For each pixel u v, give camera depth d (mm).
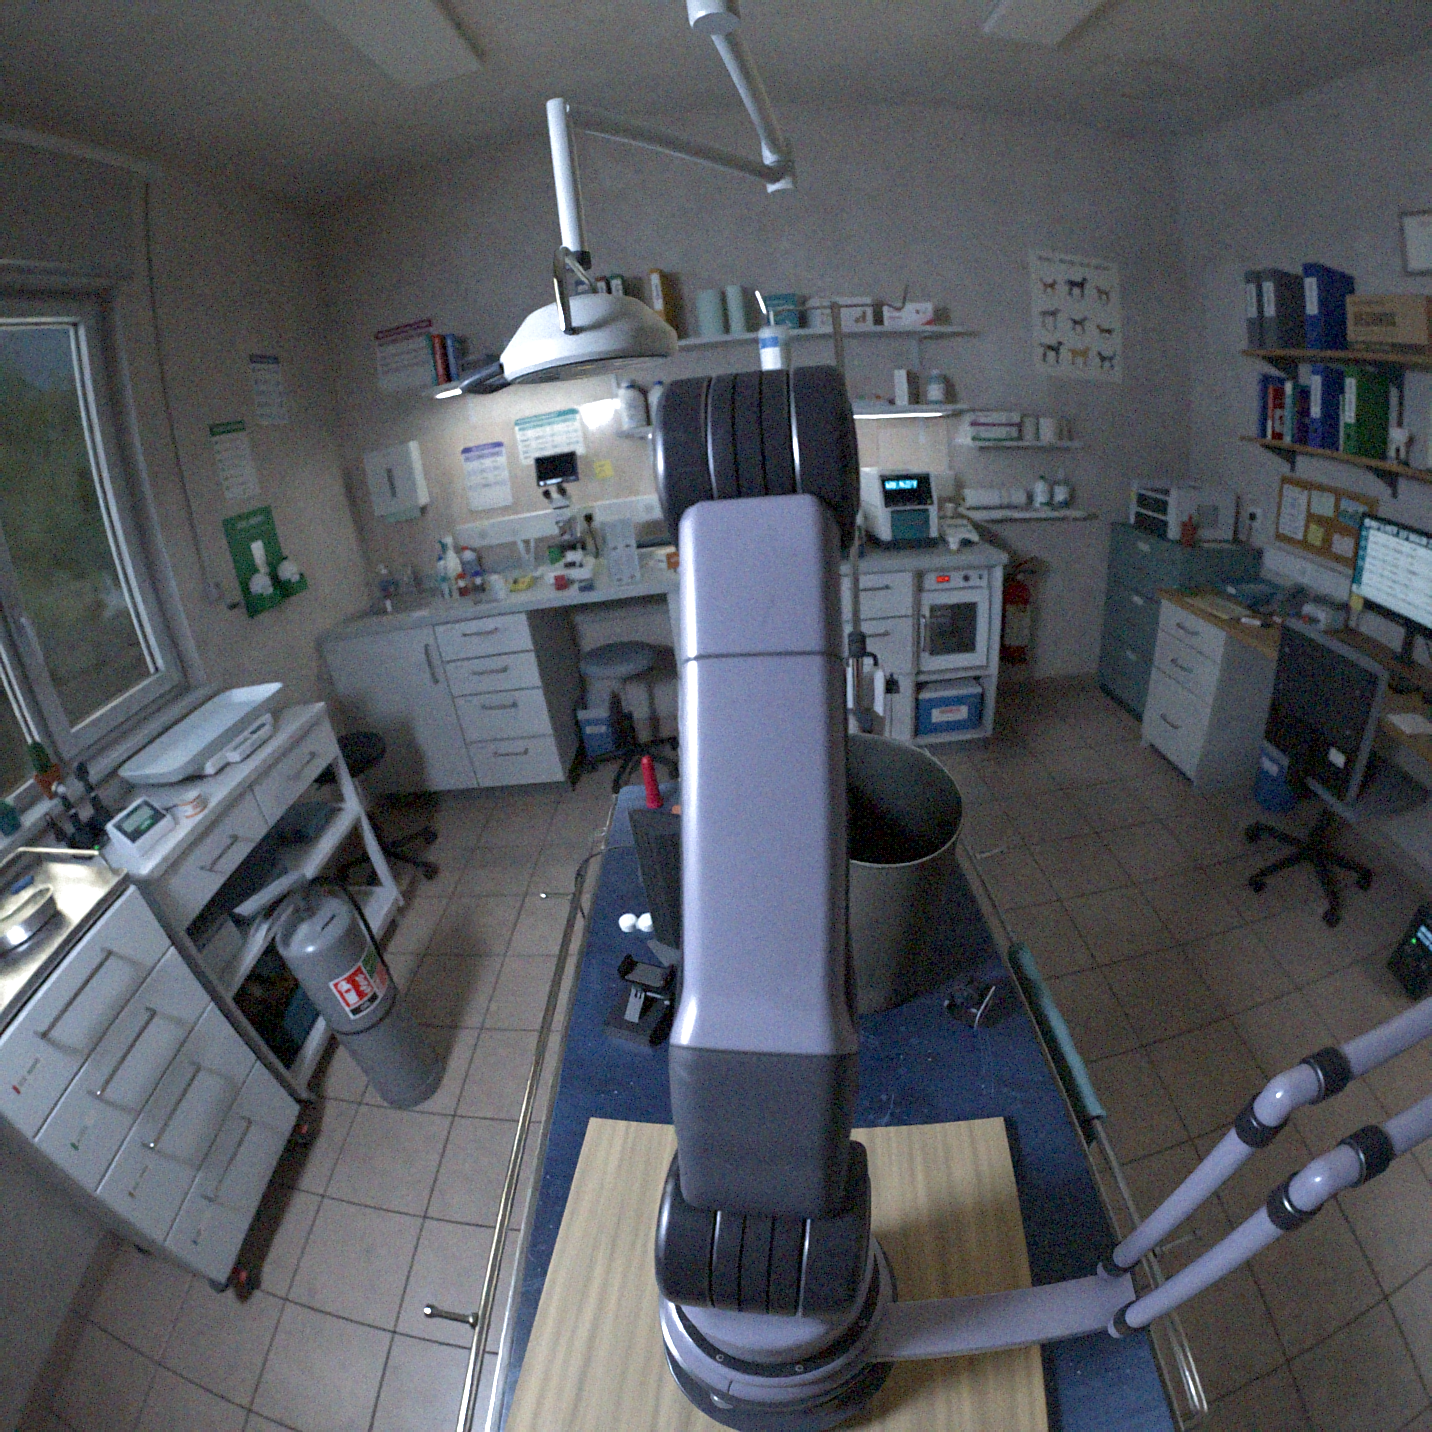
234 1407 576
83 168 838
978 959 801
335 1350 769
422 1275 971
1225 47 946
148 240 1218
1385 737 1488
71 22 416
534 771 2665
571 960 1883
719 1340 239
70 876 888
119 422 1347
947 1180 516
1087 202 2055
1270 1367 472
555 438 2626
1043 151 1965
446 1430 652
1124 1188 488
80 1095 648
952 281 2294
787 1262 207
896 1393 329
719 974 223
